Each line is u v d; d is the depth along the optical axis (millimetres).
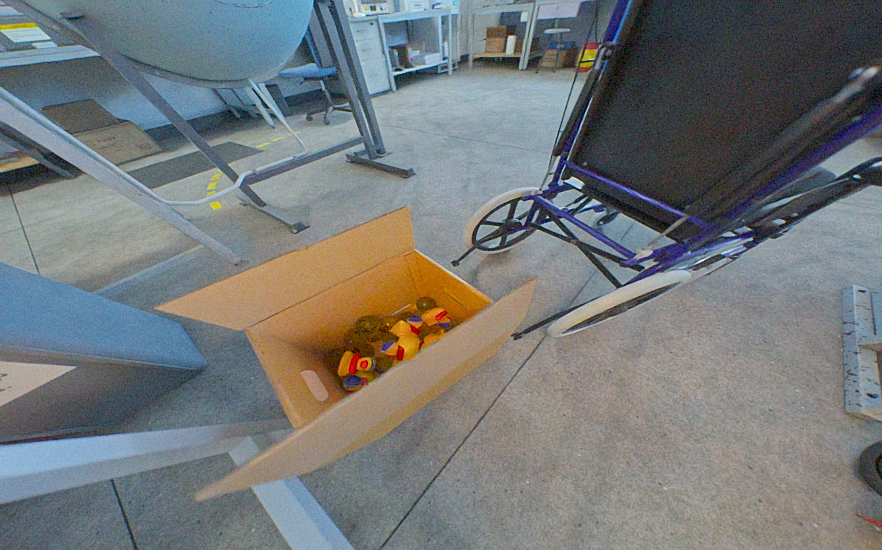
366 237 449
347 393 637
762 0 278
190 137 934
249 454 424
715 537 456
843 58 255
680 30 343
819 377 624
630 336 730
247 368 741
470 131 1986
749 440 548
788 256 896
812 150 307
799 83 284
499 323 357
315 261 421
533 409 617
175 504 539
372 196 1386
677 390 625
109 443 280
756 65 304
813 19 258
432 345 260
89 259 1162
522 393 644
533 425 594
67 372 491
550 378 665
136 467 301
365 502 521
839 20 247
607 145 516
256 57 885
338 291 538
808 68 275
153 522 521
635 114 443
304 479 553
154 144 2076
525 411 616
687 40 342
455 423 608
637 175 494
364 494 529
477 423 610
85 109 1760
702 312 767
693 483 507
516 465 546
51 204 1588
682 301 798
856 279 811
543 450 560
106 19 671
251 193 1199
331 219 1256
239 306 402
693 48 341
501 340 504
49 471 228
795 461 520
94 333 533
